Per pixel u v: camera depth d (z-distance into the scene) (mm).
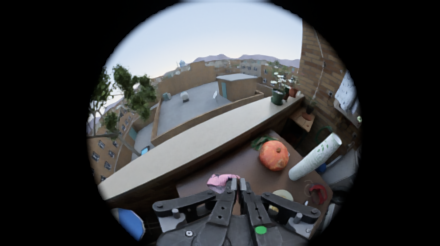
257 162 462
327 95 540
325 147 159
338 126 505
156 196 433
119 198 192
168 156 391
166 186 421
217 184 118
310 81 692
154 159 377
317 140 905
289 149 485
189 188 382
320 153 179
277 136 572
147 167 339
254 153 504
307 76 692
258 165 449
